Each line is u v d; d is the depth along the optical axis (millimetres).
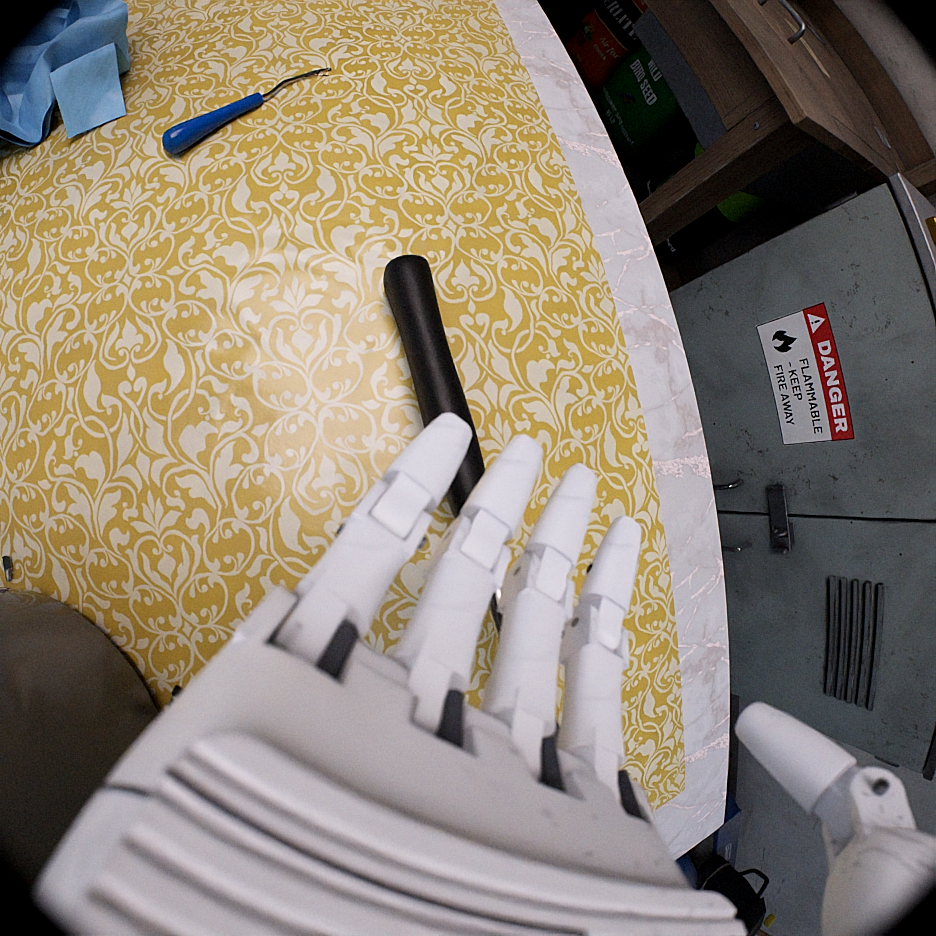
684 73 452
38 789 71
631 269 343
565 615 92
